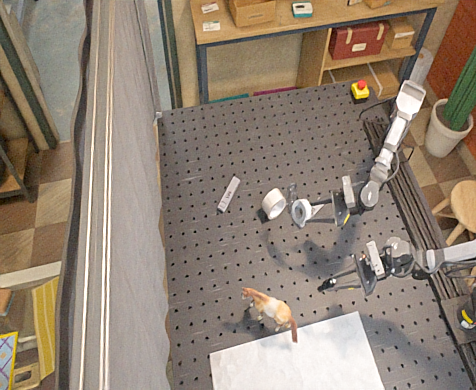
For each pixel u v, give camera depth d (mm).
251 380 1241
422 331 1328
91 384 341
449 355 1289
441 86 3116
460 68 2887
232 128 1792
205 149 1726
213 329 1322
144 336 837
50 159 2808
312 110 1857
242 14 2079
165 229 1517
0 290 1259
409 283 1416
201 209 1566
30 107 2564
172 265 1453
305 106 1870
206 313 1350
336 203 1287
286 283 1410
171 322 1333
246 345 1296
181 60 2605
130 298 727
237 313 1352
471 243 1058
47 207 2601
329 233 1518
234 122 1821
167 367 2096
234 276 1421
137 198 934
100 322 368
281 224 1535
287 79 2941
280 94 1910
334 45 2408
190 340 1303
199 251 1471
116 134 760
